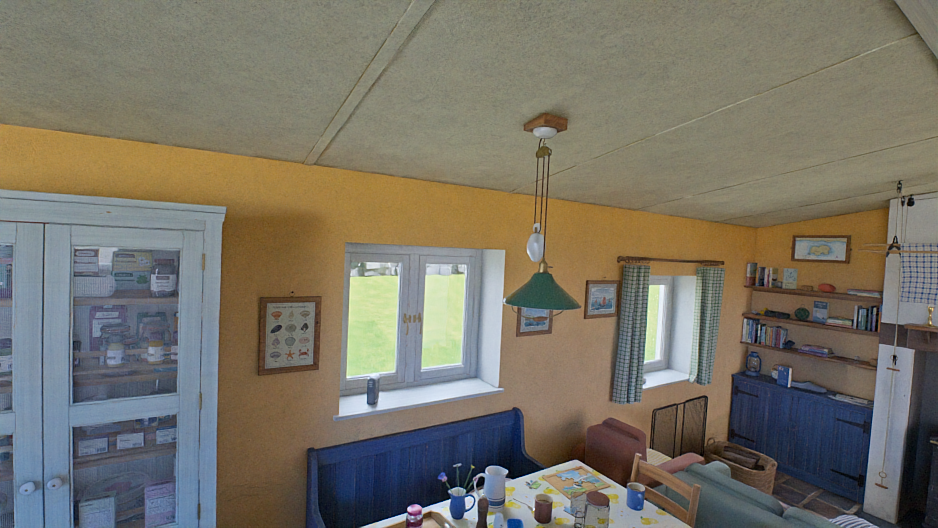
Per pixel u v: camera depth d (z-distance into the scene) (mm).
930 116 1662
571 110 1537
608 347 3229
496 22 1038
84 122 1465
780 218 3881
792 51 1193
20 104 1315
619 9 1004
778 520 1945
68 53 1074
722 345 4154
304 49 1115
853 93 1456
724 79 1344
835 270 3833
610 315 3195
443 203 2404
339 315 2121
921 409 3307
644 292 3226
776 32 1104
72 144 1546
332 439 2132
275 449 1988
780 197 3029
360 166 2062
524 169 2203
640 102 1490
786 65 1267
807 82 1373
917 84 1396
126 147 1634
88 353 1300
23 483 1172
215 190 1806
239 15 973
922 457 3288
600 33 1094
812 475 3668
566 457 3047
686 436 3891
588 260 3061
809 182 2638
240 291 1878
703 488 2207
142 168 1665
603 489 2129
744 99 1485
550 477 2216
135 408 1309
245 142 1712
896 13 1029
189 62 1147
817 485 3633
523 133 1733
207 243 1394
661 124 1686
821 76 1336
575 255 2988
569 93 1410
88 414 1247
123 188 1636
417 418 2384
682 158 2108
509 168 2178
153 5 924
